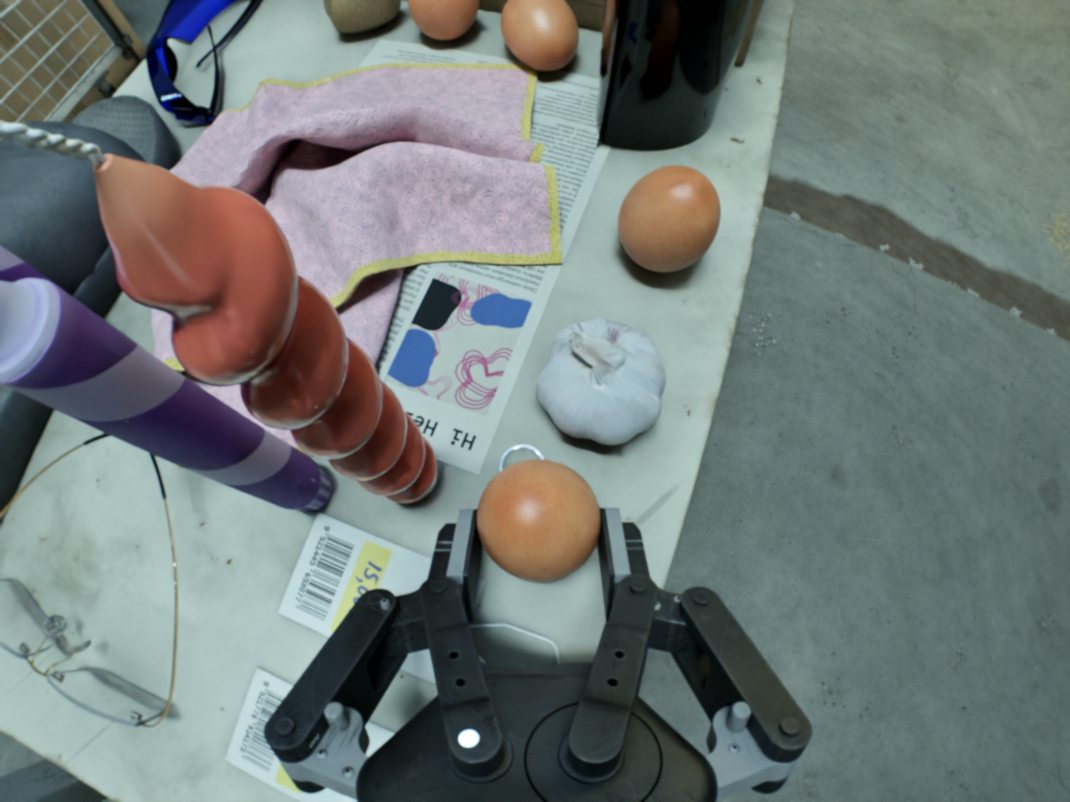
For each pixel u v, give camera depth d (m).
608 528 0.194
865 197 1.204
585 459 0.237
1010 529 0.951
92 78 1.227
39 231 0.210
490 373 0.249
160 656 0.210
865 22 1.447
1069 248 1.176
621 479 0.234
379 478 0.180
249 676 0.209
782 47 0.323
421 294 0.262
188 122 0.308
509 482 0.181
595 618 0.217
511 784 0.113
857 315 1.102
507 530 0.176
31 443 0.236
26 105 1.164
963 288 1.128
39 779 0.244
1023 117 1.333
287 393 0.104
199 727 0.201
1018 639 0.880
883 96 1.328
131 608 0.216
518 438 0.240
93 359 0.093
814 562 0.948
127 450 0.239
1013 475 0.987
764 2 0.340
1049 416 1.027
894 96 1.331
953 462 0.999
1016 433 1.016
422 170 0.253
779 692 0.130
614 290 0.262
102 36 1.280
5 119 1.131
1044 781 0.797
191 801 0.190
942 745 0.827
